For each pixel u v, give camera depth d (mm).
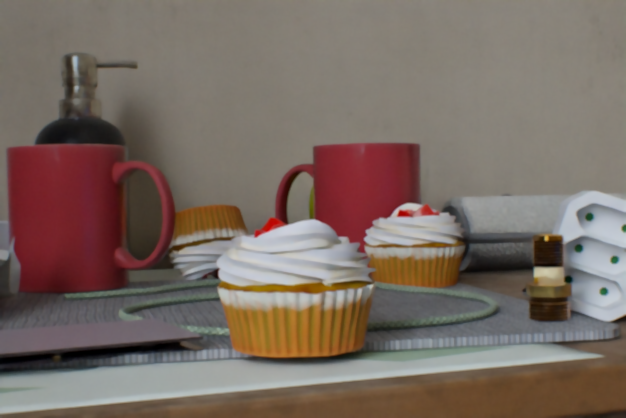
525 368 385
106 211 659
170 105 905
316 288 386
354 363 401
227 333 446
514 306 539
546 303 477
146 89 896
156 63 899
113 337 417
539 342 445
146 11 895
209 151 919
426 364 396
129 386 362
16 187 654
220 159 923
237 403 336
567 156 1060
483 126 1022
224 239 735
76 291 648
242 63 928
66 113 783
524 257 805
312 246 390
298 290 385
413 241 631
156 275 820
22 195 651
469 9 1013
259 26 933
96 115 790
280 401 341
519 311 518
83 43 875
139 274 833
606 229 516
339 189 709
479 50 1018
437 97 1002
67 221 645
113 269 664
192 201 914
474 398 368
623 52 1082
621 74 1082
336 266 391
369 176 702
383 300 577
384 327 458
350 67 967
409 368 388
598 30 1070
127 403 335
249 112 932
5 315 539
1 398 345
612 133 1080
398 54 985
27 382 373
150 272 851
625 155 1087
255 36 932
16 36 855
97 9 879
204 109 916
